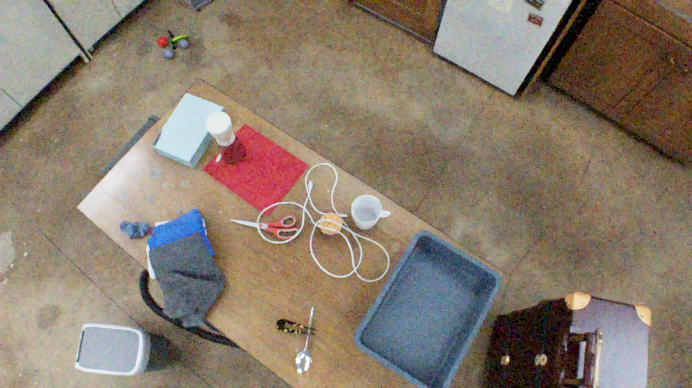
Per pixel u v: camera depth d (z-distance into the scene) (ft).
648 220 6.699
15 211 6.639
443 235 4.059
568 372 3.644
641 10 5.410
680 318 6.042
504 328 5.429
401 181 6.932
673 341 5.903
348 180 4.276
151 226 4.060
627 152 7.212
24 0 6.026
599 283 6.281
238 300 3.797
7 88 6.599
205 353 5.848
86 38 7.483
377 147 7.173
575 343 3.711
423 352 3.624
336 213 4.110
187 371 5.744
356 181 4.272
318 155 4.382
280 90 7.612
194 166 4.306
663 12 5.214
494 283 3.653
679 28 5.225
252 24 8.241
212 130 3.745
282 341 3.663
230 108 4.600
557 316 4.045
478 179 6.962
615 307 3.779
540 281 6.298
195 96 4.473
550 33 5.948
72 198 6.748
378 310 3.753
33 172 6.930
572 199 6.838
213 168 4.299
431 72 7.812
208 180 4.260
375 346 3.643
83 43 7.487
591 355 3.297
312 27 8.216
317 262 3.931
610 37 6.033
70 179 6.885
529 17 5.952
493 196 6.845
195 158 4.264
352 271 3.903
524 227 6.640
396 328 3.704
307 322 3.730
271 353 3.621
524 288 6.256
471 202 6.800
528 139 7.277
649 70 6.012
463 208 6.758
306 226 4.082
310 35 8.133
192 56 7.918
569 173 7.027
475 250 6.487
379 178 6.949
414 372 3.558
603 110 7.184
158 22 8.276
